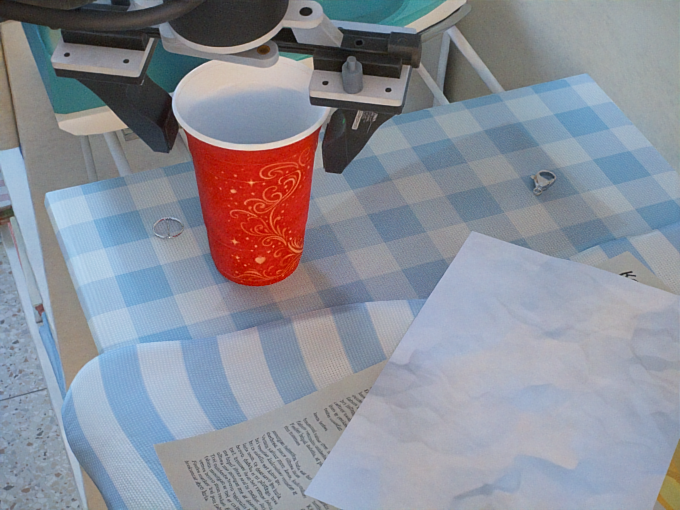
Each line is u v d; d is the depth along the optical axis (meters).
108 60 0.606
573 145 0.813
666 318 0.696
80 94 0.790
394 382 0.659
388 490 0.607
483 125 0.826
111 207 0.759
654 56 0.882
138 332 0.684
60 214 0.756
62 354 1.240
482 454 0.624
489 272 0.721
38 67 0.824
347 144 0.633
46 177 1.103
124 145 1.113
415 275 0.721
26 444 1.745
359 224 0.752
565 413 0.644
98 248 0.732
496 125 0.827
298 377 0.661
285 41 0.594
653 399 0.654
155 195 0.768
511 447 0.627
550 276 0.719
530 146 0.811
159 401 0.642
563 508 0.602
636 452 0.628
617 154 0.807
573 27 0.977
